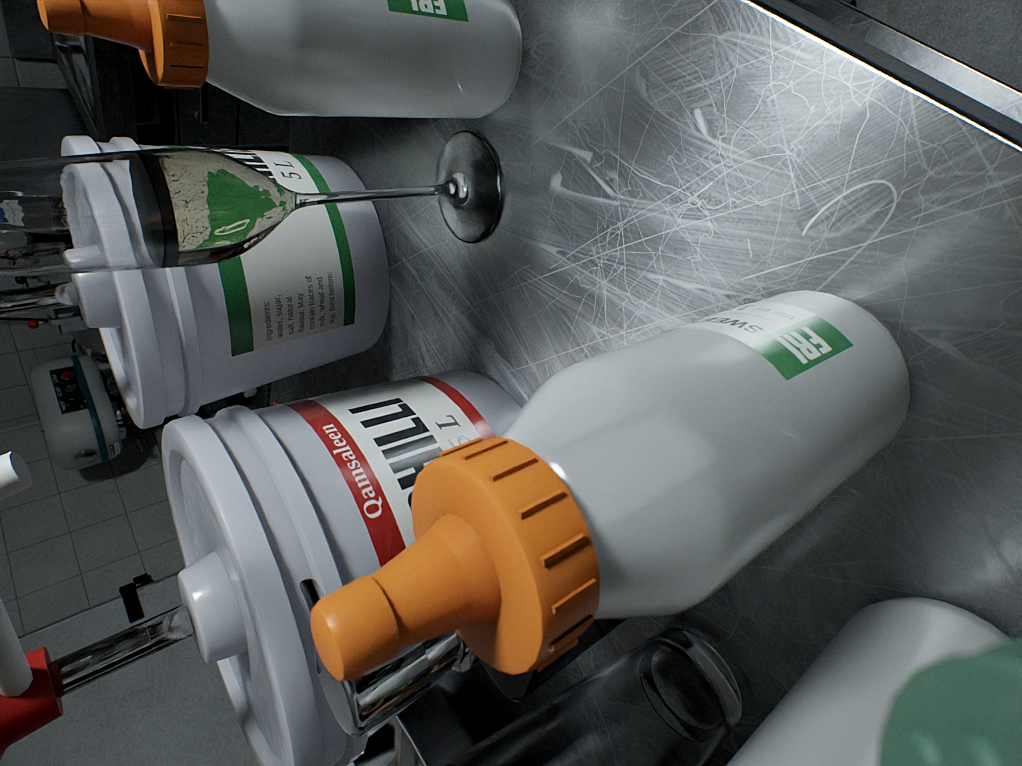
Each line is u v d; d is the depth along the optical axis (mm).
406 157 445
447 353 462
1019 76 844
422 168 432
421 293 472
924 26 913
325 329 480
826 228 230
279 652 258
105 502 2573
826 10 832
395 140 452
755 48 235
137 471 2712
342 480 309
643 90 278
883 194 213
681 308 289
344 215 475
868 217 218
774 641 290
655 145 280
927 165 201
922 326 213
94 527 2489
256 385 491
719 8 243
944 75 749
